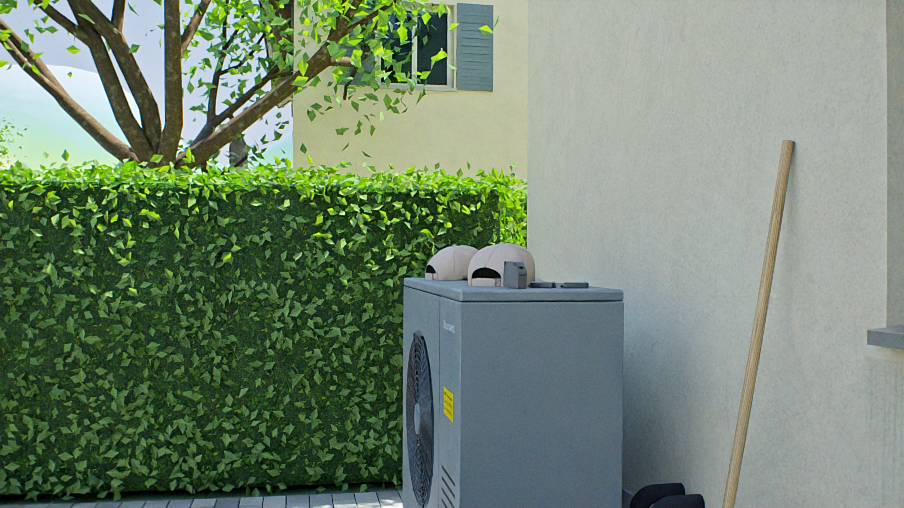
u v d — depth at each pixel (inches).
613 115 107.63
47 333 137.02
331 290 143.18
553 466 77.08
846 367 61.11
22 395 136.26
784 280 69.28
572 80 123.85
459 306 75.63
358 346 147.13
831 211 63.05
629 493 100.45
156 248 140.42
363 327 147.30
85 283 138.19
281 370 144.55
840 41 61.87
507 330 76.18
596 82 113.82
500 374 76.06
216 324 142.39
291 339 144.87
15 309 133.85
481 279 84.40
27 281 133.59
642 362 98.12
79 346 138.03
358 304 147.11
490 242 151.31
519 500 76.46
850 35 60.70
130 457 139.66
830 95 63.14
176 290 141.08
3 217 133.92
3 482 133.37
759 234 73.16
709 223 82.23
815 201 65.06
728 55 78.52
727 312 78.62
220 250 142.48
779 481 69.59
